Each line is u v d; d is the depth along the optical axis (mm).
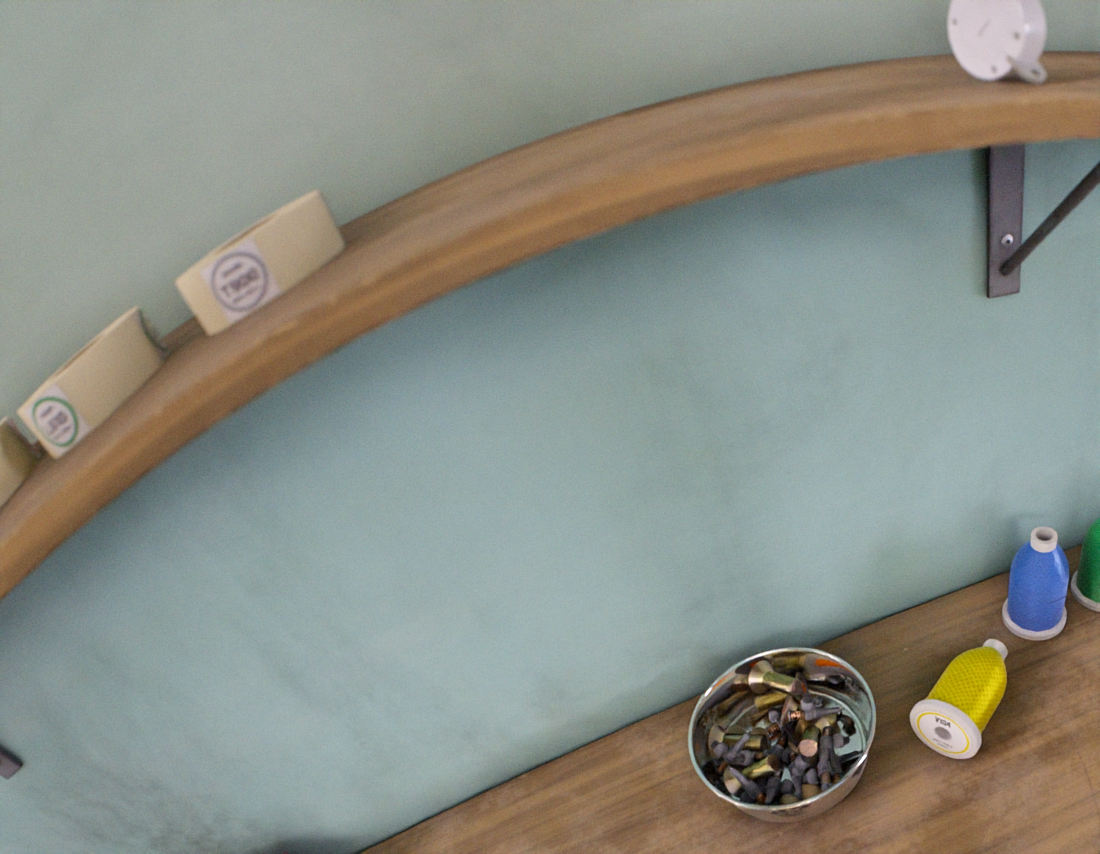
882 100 202
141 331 163
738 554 568
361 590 418
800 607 651
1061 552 617
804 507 560
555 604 519
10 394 176
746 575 590
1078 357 544
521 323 342
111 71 110
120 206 159
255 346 148
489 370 355
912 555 661
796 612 654
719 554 559
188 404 146
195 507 303
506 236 168
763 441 492
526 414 390
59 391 138
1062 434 612
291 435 313
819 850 582
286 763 486
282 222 162
